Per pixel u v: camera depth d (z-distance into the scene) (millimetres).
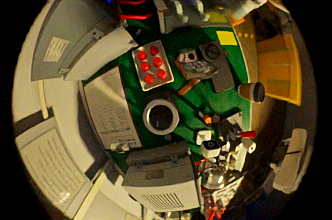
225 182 336
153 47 225
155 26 229
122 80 274
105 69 269
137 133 315
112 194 283
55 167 79
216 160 337
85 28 81
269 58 562
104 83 277
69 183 100
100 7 60
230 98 271
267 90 732
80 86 289
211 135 306
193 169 197
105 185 279
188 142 316
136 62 257
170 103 201
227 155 298
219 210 281
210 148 221
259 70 854
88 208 100
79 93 310
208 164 319
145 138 321
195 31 226
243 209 1087
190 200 201
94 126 324
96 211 119
